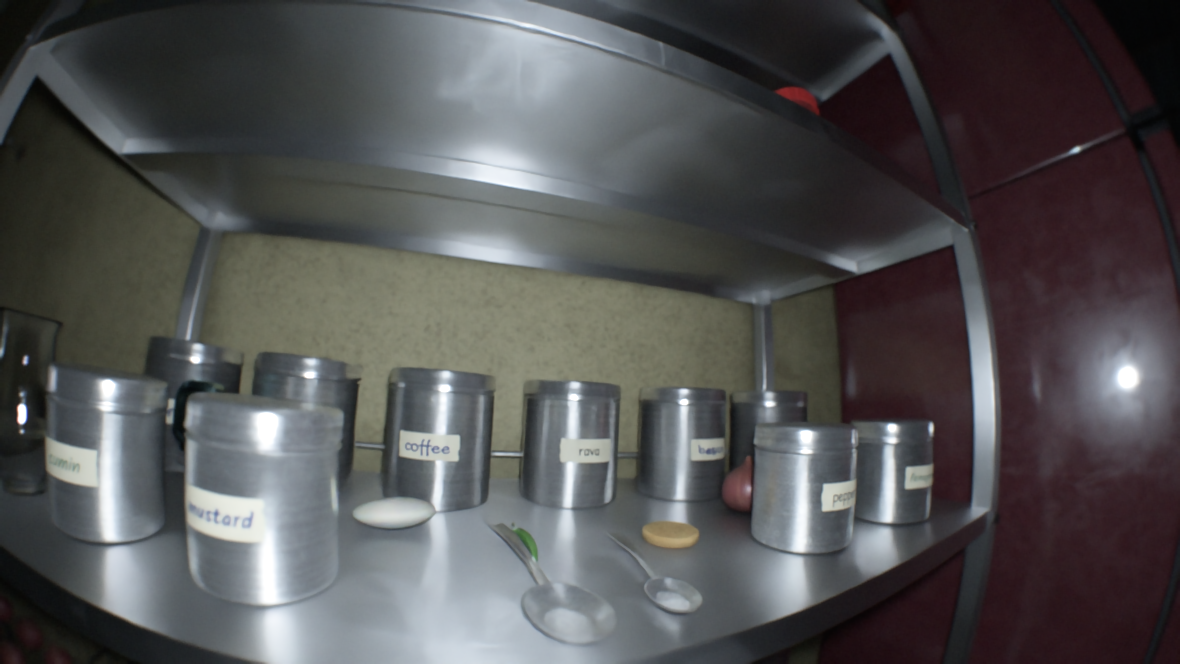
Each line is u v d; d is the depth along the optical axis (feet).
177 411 0.727
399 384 1.111
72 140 0.968
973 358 0.996
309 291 1.456
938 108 1.405
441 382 1.091
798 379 2.250
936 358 1.452
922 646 1.142
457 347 1.635
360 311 1.521
